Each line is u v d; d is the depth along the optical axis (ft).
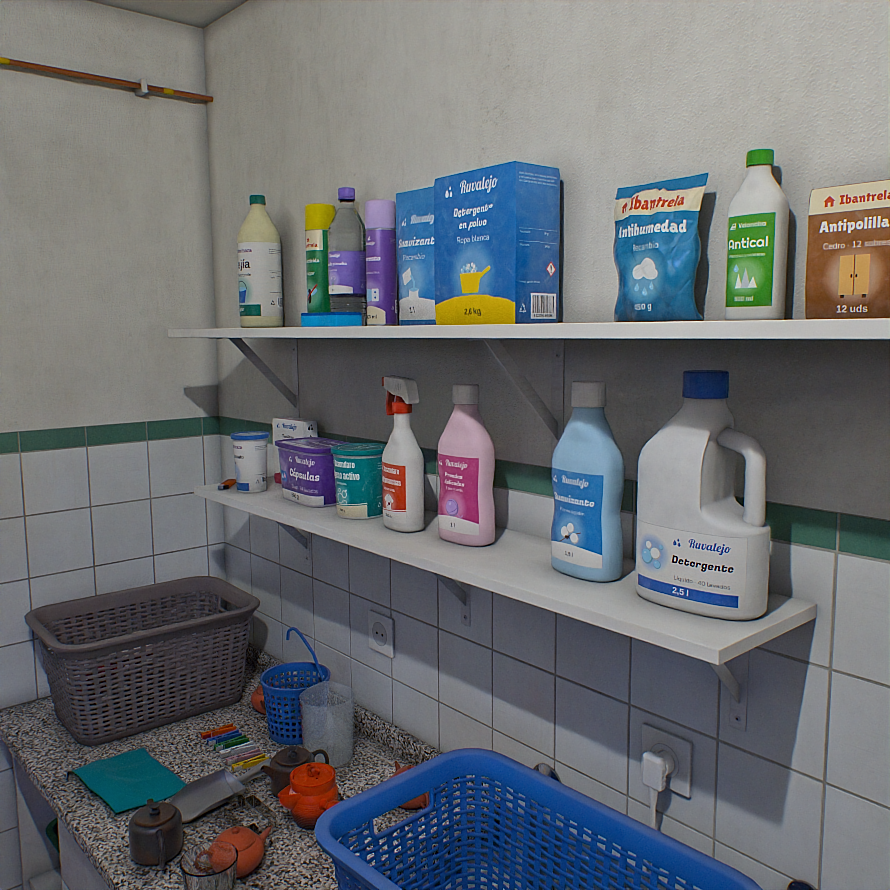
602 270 4.113
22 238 6.238
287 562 6.708
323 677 5.866
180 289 7.068
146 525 7.055
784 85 3.355
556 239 4.179
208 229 7.183
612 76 3.969
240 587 7.375
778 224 3.250
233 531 7.384
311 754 5.277
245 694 6.669
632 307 3.732
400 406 4.671
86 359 6.617
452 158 4.850
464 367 4.930
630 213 3.716
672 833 4.089
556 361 4.380
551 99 4.260
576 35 4.106
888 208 2.951
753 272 3.304
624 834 3.769
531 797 4.168
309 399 6.249
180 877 4.437
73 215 6.458
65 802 5.155
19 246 6.230
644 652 4.122
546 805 4.097
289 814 5.008
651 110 3.825
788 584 3.525
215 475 7.428
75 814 5.025
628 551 4.142
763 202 3.255
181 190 6.997
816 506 3.408
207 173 7.132
